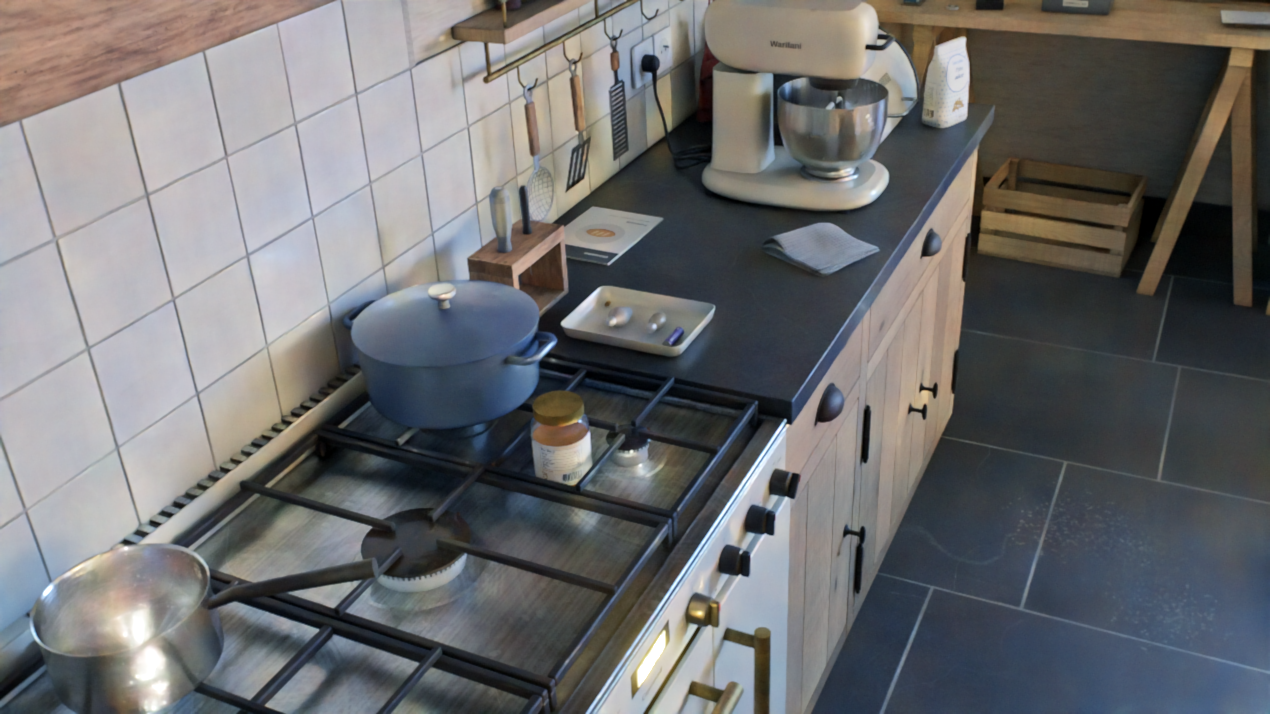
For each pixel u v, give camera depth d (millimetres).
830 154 2204
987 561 2770
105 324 1357
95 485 1386
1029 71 4226
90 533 1392
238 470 1557
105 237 1336
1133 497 2952
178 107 1396
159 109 1372
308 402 1689
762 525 1588
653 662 1373
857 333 2063
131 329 1392
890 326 2291
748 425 1700
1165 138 4133
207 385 1518
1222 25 3450
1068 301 3845
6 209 1220
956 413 3311
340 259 1711
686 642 1469
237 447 1587
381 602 1406
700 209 2279
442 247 1935
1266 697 2379
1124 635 2546
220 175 1474
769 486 1665
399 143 1786
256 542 1518
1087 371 3471
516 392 1644
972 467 3090
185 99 1404
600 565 1450
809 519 1993
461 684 1289
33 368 1283
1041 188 4275
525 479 1544
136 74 673
